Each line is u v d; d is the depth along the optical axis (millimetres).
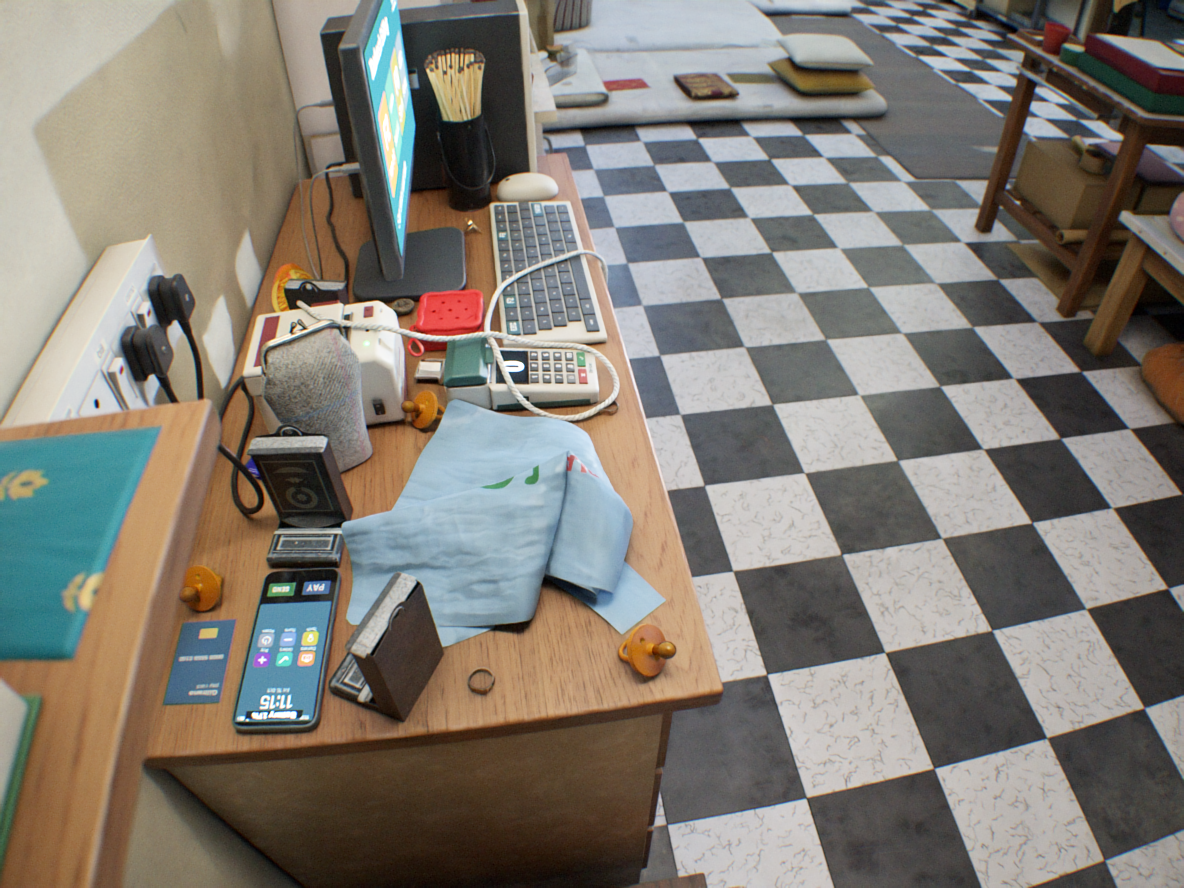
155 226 731
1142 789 1209
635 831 884
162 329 636
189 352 801
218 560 714
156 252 635
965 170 3044
